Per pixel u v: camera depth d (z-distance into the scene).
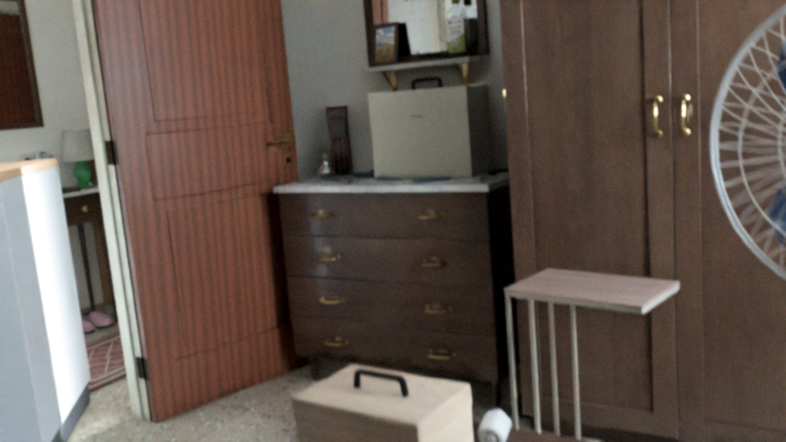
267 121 3.161
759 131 2.008
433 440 1.388
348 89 3.359
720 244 2.110
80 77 4.457
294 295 3.128
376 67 3.112
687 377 2.217
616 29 2.149
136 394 2.914
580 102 2.240
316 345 3.116
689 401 2.227
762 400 2.128
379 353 2.956
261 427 2.786
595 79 2.205
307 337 3.134
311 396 1.508
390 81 3.241
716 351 2.169
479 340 2.713
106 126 2.737
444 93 2.808
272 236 3.212
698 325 2.174
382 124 2.969
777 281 2.052
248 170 3.103
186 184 2.912
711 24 2.020
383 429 1.388
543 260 2.392
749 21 1.973
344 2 3.287
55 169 2.989
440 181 2.773
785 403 2.098
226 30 2.997
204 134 2.952
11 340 2.415
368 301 2.937
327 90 3.418
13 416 2.452
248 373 3.164
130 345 2.879
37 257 2.640
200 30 2.918
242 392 3.145
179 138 2.879
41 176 2.792
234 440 2.695
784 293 2.048
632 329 2.284
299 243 3.063
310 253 3.043
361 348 2.997
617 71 2.169
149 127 2.803
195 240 2.958
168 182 2.859
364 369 1.518
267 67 3.136
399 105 2.915
